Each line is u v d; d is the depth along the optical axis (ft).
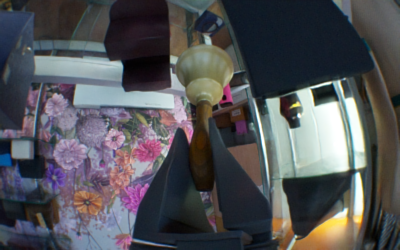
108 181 2.843
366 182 0.680
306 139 2.314
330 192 1.167
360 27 0.637
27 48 0.241
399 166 0.399
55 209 1.627
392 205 0.382
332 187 1.180
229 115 4.841
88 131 2.813
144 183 3.380
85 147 2.689
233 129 5.346
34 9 0.950
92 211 2.366
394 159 0.458
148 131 3.805
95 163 2.759
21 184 1.279
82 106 2.675
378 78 0.578
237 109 4.388
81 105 2.612
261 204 0.169
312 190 1.156
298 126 1.942
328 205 1.172
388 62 0.494
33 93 1.892
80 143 2.627
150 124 3.887
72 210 2.053
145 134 3.733
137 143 3.541
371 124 2.023
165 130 4.126
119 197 2.891
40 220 1.019
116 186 2.928
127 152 3.323
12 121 0.256
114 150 3.130
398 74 0.420
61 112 2.421
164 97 4.022
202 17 1.360
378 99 0.647
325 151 2.001
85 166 2.584
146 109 3.909
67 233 1.728
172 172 0.281
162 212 0.214
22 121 0.377
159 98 3.918
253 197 0.181
